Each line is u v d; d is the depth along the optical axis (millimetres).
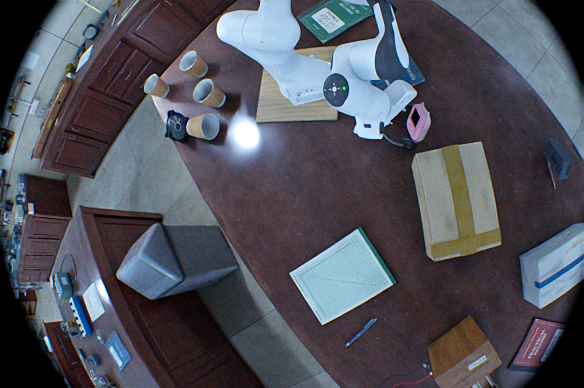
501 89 709
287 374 1716
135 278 1293
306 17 987
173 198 2253
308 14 986
